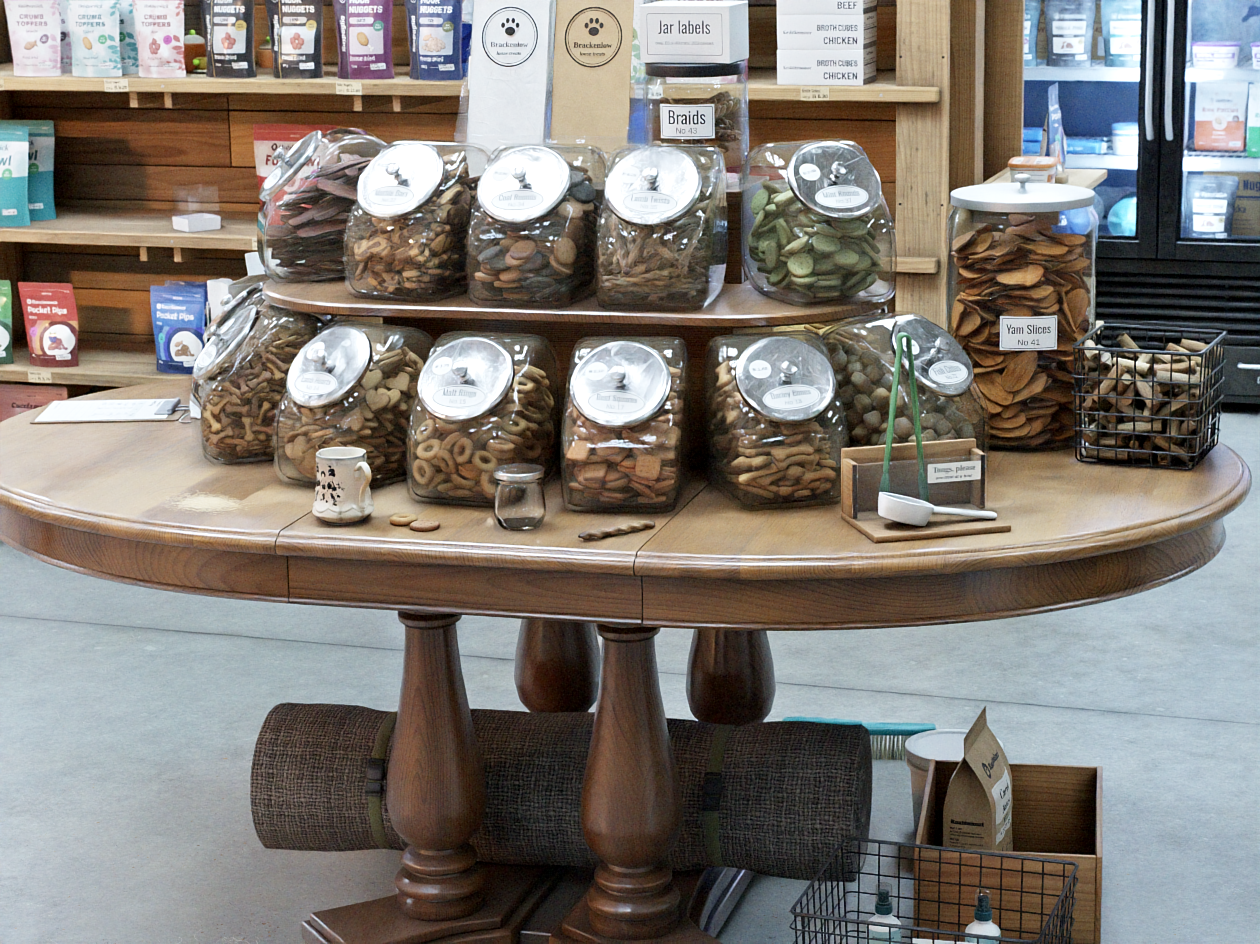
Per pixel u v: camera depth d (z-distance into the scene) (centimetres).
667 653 550.7
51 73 620.4
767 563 337.1
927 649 549.9
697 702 433.7
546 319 376.2
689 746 398.3
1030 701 515.7
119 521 364.2
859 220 378.9
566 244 377.2
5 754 497.2
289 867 439.4
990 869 395.6
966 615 343.9
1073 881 371.6
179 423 422.2
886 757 484.4
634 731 373.9
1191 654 543.0
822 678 532.3
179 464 394.1
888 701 517.4
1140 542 348.5
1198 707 510.2
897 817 456.3
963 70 587.3
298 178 617.7
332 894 427.8
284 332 399.0
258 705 522.6
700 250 377.0
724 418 367.4
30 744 502.5
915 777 444.6
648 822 375.1
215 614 585.2
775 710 513.4
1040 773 431.5
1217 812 455.7
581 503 366.3
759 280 397.5
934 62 550.3
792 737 396.9
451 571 351.2
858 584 340.8
